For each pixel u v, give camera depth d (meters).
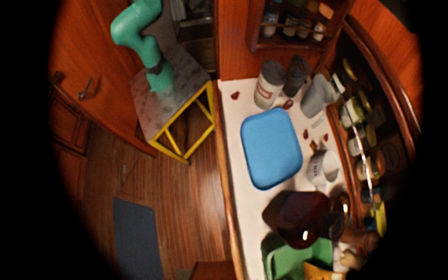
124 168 0.843
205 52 1.819
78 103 0.208
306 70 0.323
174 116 0.519
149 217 0.658
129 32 0.286
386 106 0.202
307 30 0.232
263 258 0.139
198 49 1.849
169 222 0.693
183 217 0.751
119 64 0.538
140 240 0.488
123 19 0.250
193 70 0.636
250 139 0.319
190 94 0.559
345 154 0.249
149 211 0.691
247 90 0.401
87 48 0.252
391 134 0.152
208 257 0.573
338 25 0.221
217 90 0.345
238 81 0.417
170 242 0.584
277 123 0.346
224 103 0.371
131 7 0.267
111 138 0.948
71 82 0.167
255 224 0.206
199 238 0.668
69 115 0.462
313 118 0.362
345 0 0.174
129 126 0.637
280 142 0.317
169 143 1.099
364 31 0.165
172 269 0.425
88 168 0.606
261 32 0.251
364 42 0.177
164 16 1.308
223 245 0.656
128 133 0.615
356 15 0.191
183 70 0.632
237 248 0.151
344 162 0.248
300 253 0.146
